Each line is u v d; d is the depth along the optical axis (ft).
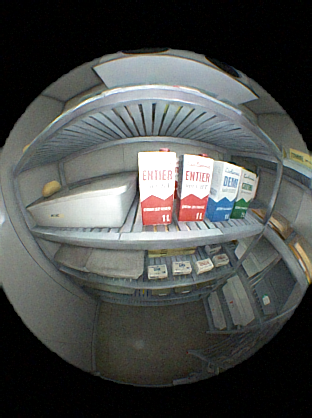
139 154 0.615
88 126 0.561
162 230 0.878
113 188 0.616
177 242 0.813
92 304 2.215
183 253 1.898
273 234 0.697
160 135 1.332
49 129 0.212
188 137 1.346
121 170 1.793
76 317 1.141
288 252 0.336
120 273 1.233
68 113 0.208
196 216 0.953
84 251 1.513
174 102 0.303
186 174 0.747
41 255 0.952
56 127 0.236
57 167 1.382
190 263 1.727
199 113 0.465
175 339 1.535
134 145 1.547
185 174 0.747
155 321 2.287
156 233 0.843
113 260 1.429
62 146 0.734
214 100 0.228
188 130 0.962
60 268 1.324
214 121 0.525
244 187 0.786
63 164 1.491
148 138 1.406
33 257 0.716
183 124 0.786
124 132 1.051
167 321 2.269
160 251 1.821
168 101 0.298
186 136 1.261
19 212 0.481
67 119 0.237
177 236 0.805
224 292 1.747
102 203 0.731
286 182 0.681
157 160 0.653
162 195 0.800
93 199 0.701
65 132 0.442
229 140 0.882
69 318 0.884
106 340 1.237
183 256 1.889
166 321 2.272
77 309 1.375
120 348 1.056
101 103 0.246
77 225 0.868
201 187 0.796
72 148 1.034
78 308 1.437
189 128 0.882
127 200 1.062
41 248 0.944
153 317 2.440
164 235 0.819
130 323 2.147
